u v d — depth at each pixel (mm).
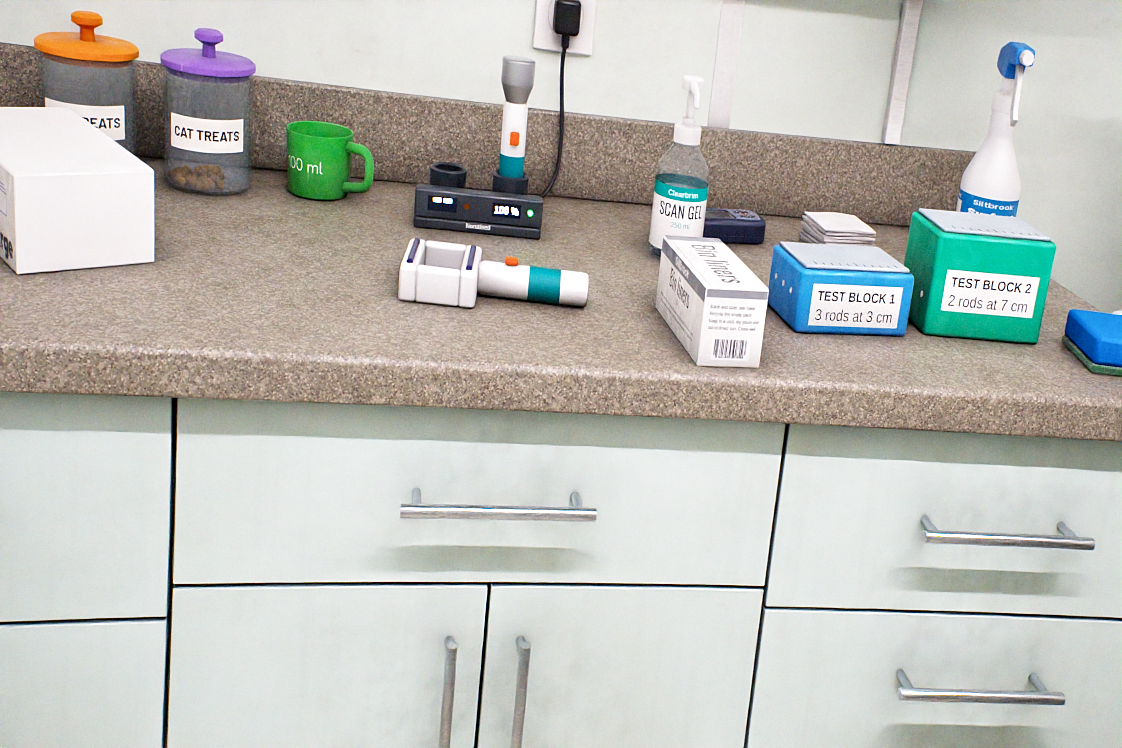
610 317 1298
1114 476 1341
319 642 1200
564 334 1233
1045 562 1352
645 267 1476
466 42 1654
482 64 1665
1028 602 1361
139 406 1106
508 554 1218
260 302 1197
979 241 1367
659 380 1176
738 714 1323
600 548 1238
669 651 1285
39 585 1130
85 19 1439
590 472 1213
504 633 1240
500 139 1678
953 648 1357
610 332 1256
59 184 1178
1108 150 1894
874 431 1268
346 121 1630
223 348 1087
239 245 1339
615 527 1235
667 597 1268
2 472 1097
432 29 1640
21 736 1163
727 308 1195
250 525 1155
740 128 1764
